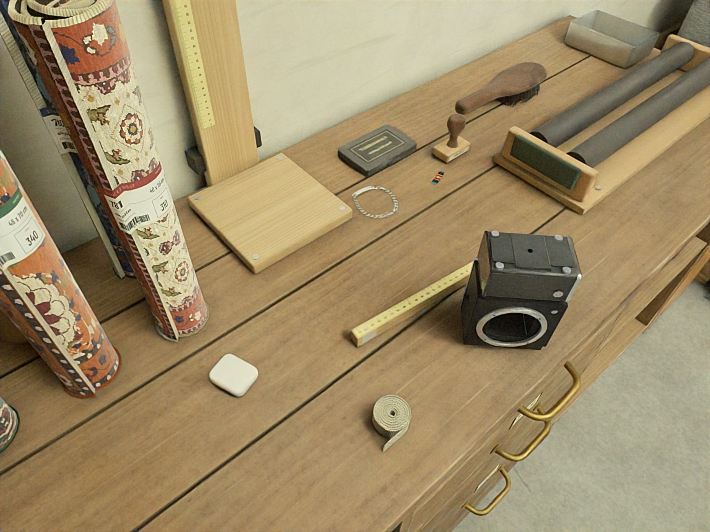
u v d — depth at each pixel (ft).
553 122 2.840
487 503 4.308
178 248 1.870
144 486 1.772
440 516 2.838
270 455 1.847
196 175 2.794
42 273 1.552
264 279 2.386
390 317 2.174
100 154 1.459
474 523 4.204
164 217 1.735
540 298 1.885
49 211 2.362
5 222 1.382
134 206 1.632
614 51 3.712
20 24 1.197
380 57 3.200
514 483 4.418
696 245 4.239
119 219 1.634
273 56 2.677
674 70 3.436
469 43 3.717
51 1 1.299
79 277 2.379
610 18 3.965
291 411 1.962
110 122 1.415
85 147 1.443
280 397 1.998
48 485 1.770
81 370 1.892
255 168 2.815
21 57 1.607
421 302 2.231
